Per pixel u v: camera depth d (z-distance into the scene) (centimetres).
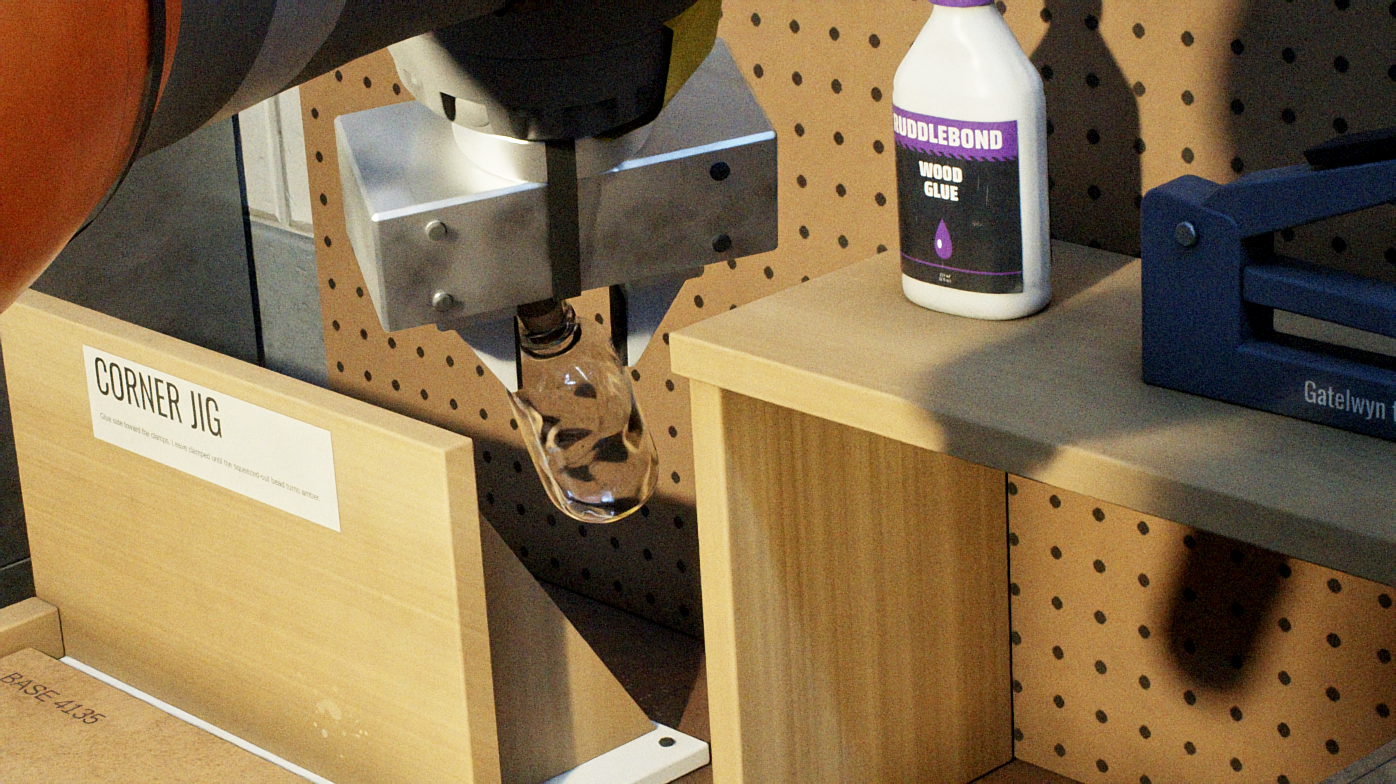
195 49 69.9
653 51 95.2
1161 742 153.8
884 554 151.8
